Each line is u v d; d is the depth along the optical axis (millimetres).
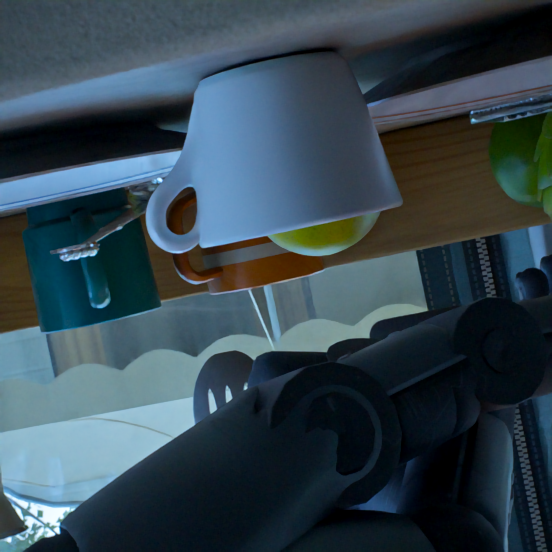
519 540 1057
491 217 954
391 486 260
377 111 534
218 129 387
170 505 185
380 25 368
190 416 5196
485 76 552
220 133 387
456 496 208
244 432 196
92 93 384
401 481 259
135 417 5011
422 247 966
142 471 193
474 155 952
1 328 1031
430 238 964
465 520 202
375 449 202
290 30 347
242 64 390
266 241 847
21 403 4493
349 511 199
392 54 450
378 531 194
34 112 401
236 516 186
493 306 217
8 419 4511
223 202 386
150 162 580
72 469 6035
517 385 216
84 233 778
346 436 199
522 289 658
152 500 186
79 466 5996
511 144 844
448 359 212
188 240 399
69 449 5559
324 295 6067
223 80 387
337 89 387
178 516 184
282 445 195
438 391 209
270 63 383
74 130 474
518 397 216
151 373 4407
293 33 349
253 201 380
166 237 398
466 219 958
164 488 188
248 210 381
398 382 208
